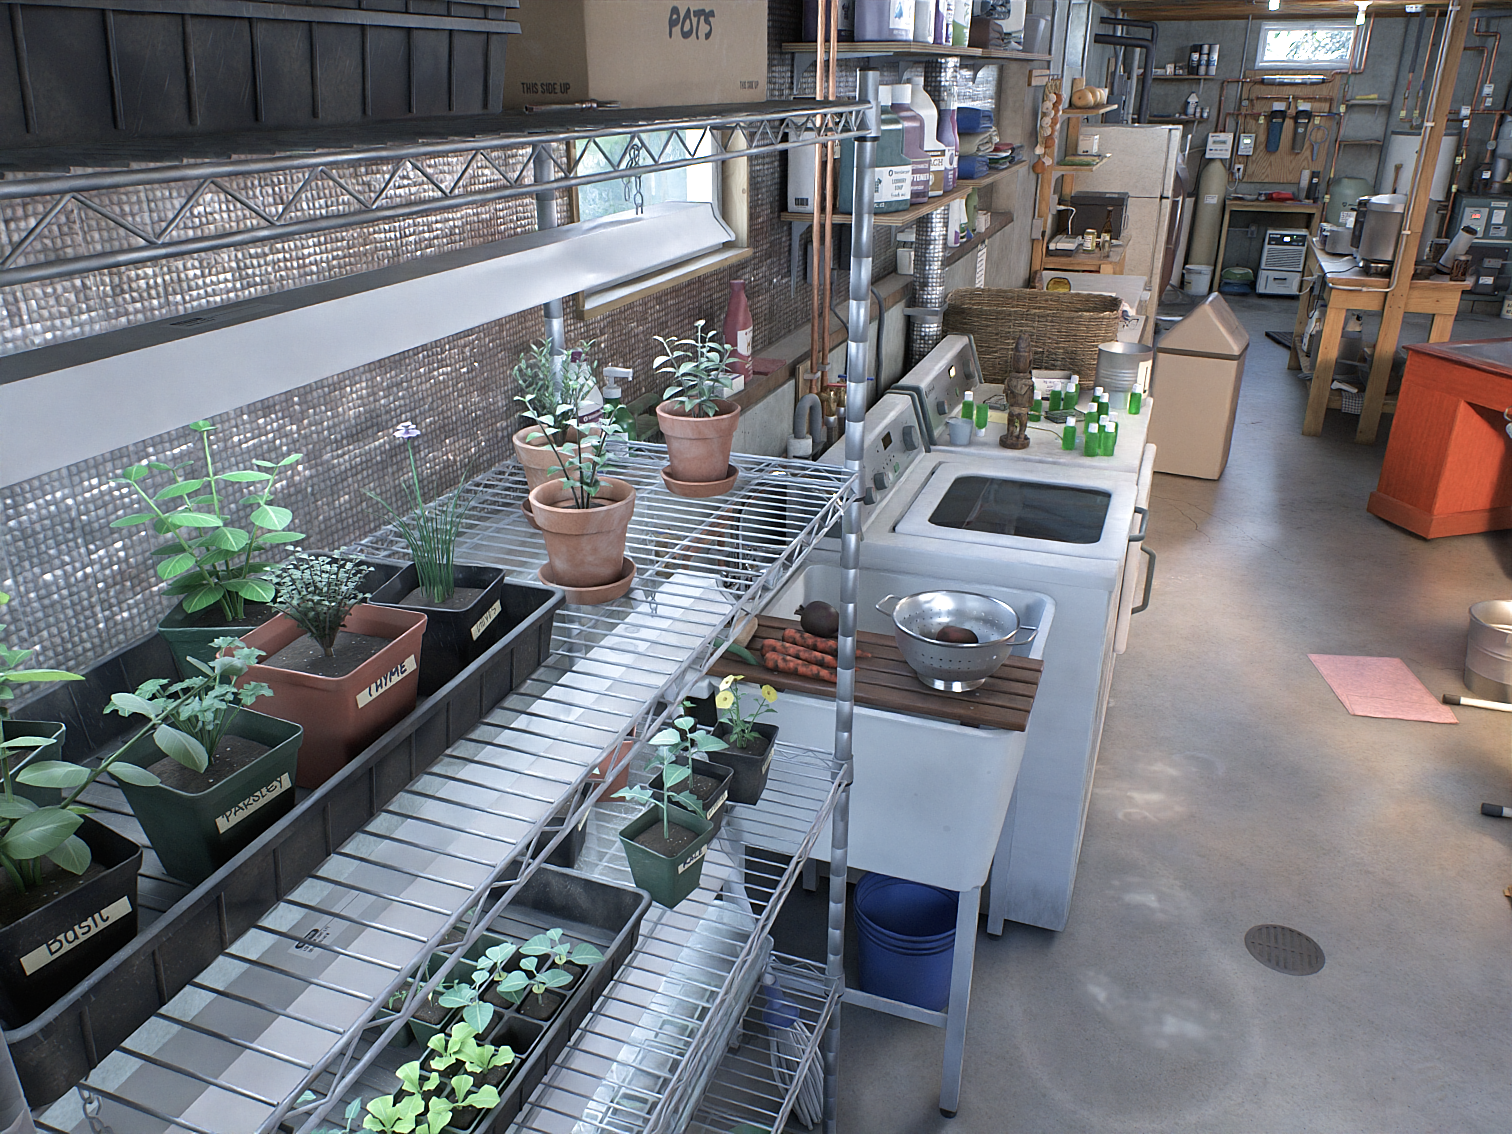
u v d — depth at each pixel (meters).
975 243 4.735
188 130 0.558
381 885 1.000
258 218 1.240
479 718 0.902
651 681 1.397
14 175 0.982
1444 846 2.970
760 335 2.774
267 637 0.821
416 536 1.359
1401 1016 2.436
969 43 3.454
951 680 1.901
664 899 1.363
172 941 0.620
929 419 3.059
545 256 1.060
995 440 3.122
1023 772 2.518
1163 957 2.598
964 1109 2.218
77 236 1.045
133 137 0.531
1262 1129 2.175
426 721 0.823
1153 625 4.157
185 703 0.673
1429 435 4.799
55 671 0.632
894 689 1.940
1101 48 8.315
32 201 1.001
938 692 1.931
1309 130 10.000
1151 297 7.327
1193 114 10.204
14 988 0.575
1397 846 2.970
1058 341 3.694
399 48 0.694
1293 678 3.793
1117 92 9.312
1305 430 6.316
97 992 0.565
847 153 2.684
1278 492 5.472
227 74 0.572
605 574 1.106
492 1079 1.061
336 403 1.397
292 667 0.794
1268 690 3.720
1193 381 5.486
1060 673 2.399
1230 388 5.420
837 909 1.770
